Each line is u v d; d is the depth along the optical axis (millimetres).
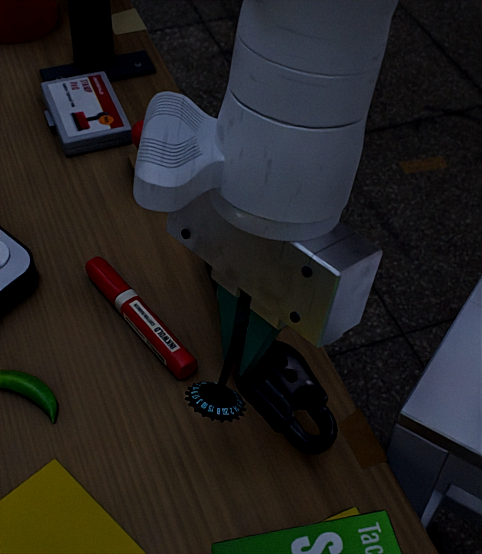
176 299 667
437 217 1963
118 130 774
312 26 358
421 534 547
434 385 585
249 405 605
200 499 556
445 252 1890
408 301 1791
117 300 644
